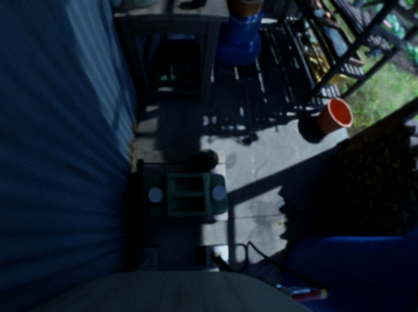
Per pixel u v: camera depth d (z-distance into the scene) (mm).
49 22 340
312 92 1492
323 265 783
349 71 1184
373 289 452
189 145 1381
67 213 498
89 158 646
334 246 842
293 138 1493
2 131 253
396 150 833
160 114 1441
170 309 273
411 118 799
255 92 1605
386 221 859
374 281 458
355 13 1013
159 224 1182
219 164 1268
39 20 308
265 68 1723
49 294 327
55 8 350
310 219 1285
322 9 1517
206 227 1207
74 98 537
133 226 1158
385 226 867
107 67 770
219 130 1445
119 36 865
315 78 1529
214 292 362
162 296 333
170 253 1128
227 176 1334
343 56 1066
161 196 751
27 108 318
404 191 758
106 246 765
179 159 1231
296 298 410
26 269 284
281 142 1468
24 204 314
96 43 630
